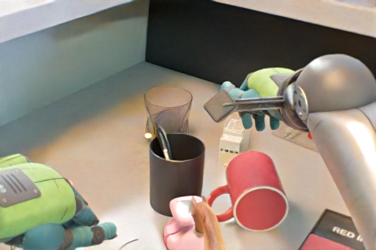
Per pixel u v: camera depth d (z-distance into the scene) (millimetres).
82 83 1246
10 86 1079
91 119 1122
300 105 512
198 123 1123
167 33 1349
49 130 1077
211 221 605
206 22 1278
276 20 1179
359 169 448
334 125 472
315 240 798
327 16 906
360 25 881
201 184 856
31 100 1135
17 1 838
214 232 598
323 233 830
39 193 441
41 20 842
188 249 770
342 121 469
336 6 892
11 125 1089
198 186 847
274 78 635
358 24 882
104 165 976
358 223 448
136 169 968
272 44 1200
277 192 798
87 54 1232
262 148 1046
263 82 640
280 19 1174
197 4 1279
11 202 417
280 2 945
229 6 1233
